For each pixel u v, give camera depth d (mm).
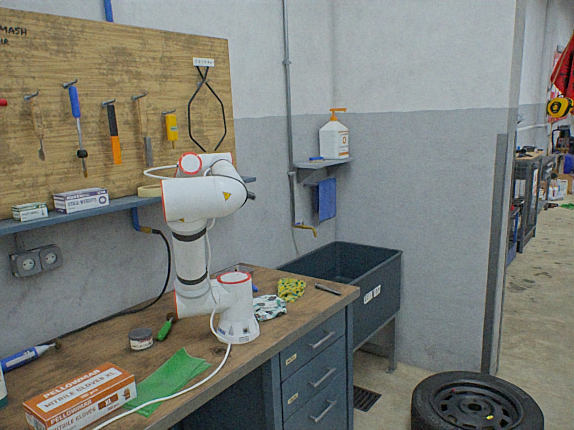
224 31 2152
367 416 2582
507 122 2417
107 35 1642
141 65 1766
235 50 2223
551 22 8257
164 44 1838
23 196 1478
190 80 1963
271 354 1557
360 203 3025
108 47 1650
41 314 1619
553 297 4061
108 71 1661
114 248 1820
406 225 2871
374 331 2698
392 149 2812
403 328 3049
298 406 1804
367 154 2917
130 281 1898
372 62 2762
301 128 2728
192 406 1285
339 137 2781
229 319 1567
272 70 2457
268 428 1704
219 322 1608
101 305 1803
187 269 1405
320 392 1931
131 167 1782
